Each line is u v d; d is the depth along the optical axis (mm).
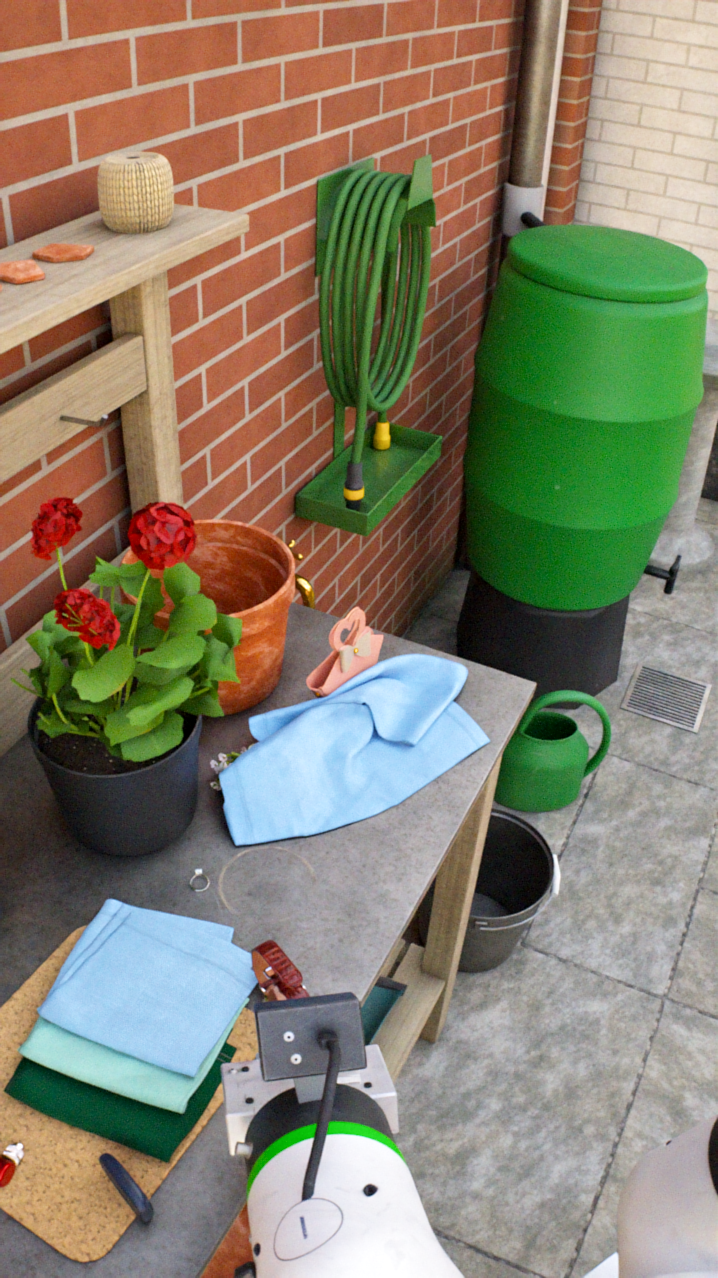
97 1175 723
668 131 2645
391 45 1507
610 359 1819
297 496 1735
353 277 1494
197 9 1053
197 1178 731
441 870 1405
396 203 1463
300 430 1679
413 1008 1533
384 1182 518
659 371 1844
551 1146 1564
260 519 1649
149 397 1140
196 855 991
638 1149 1556
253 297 1396
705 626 2708
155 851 993
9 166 895
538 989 1811
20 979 866
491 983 1820
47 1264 666
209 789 1062
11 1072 788
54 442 1011
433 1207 1479
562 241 1904
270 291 1434
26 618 1160
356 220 1465
